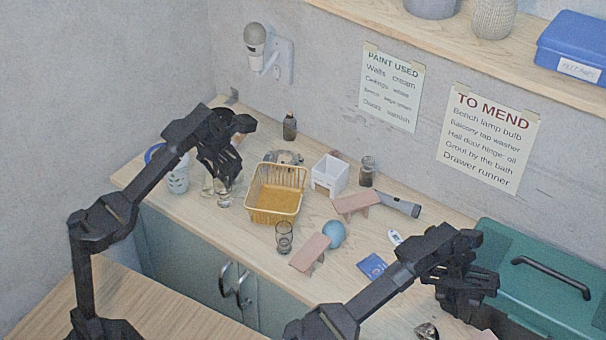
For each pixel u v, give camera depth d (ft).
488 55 4.003
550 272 4.584
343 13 4.374
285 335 3.809
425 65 5.068
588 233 5.093
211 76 6.760
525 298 4.540
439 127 5.355
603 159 4.646
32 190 5.448
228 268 5.778
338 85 5.777
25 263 5.752
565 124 4.658
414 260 3.972
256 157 6.197
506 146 5.051
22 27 4.730
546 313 4.464
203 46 6.447
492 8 3.967
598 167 4.706
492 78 4.789
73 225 4.410
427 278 4.315
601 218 4.943
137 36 5.661
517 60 3.970
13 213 5.395
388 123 5.676
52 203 5.693
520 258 4.669
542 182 5.064
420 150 5.633
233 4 6.000
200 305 5.643
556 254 4.812
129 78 5.794
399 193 5.905
